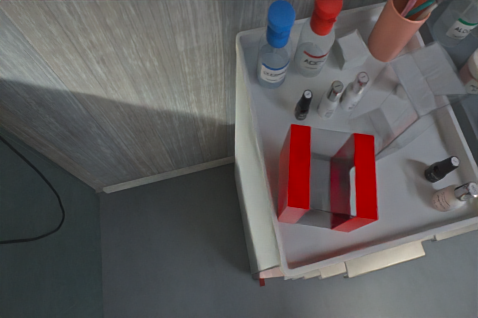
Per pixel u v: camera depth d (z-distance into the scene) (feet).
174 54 2.184
